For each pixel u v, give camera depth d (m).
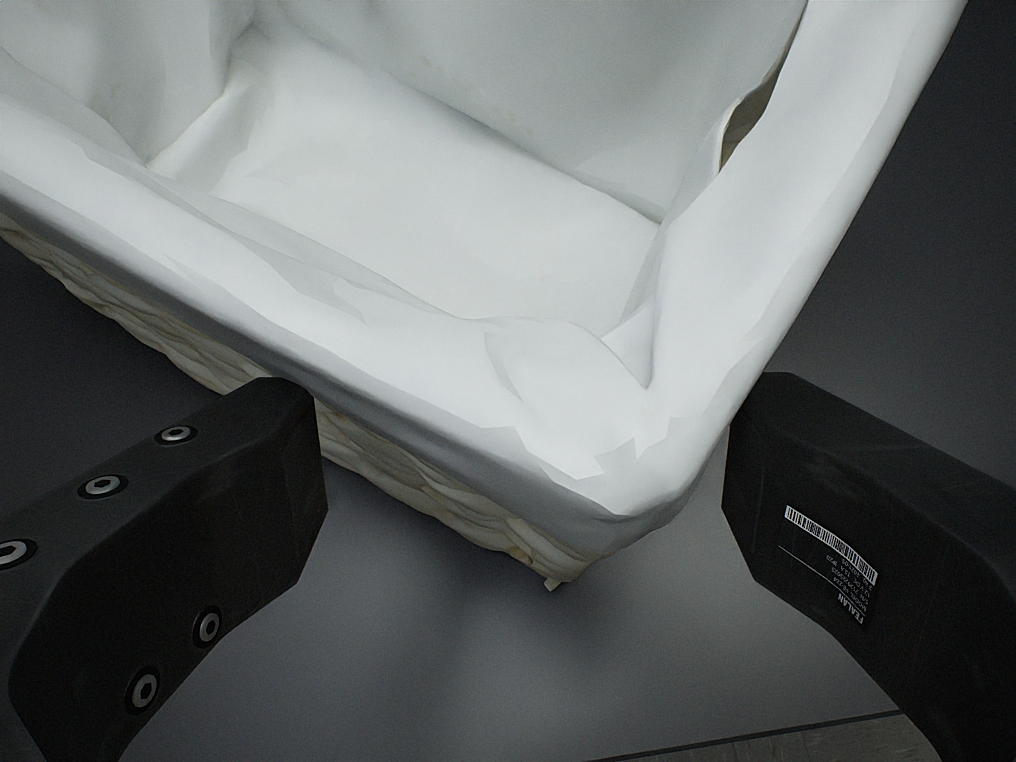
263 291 0.100
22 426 0.250
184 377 0.255
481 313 0.246
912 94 0.114
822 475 0.097
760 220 0.105
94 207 0.106
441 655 0.219
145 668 0.088
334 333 0.097
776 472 0.103
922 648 0.085
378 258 0.255
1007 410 0.241
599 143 0.241
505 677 0.216
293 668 0.219
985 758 0.073
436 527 0.233
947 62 0.293
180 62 0.246
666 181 0.229
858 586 0.094
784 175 0.108
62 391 0.254
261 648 0.222
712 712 0.211
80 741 0.075
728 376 0.095
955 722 0.080
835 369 0.248
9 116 0.115
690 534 0.230
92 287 0.217
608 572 0.226
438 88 0.255
